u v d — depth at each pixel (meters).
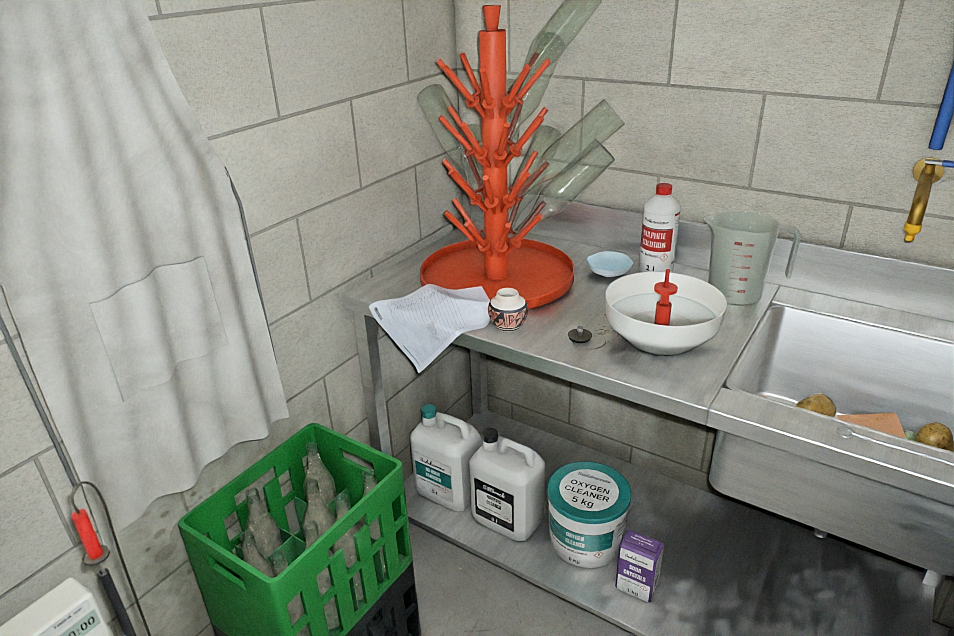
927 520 1.202
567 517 1.755
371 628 1.619
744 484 1.385
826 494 1.291
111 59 1.066
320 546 1.361
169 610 1.549
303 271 1.641
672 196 1.758
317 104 1.548
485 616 1.917
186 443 1.340
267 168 1.474
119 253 1.152
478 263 1.839
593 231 1.910
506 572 2.047
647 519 1.975
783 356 1.643
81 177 1.061
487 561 2.086
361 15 1.594
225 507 1.514
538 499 1.905
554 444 2.280
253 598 1.345
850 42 1.404
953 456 1.124
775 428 1.202
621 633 1.856
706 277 1.732
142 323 1.207
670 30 1.589
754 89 1.542
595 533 1.757
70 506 1.282
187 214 1.240
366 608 1.567
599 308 1.608
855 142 1.476
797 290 1.654
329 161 1.623
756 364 1.583
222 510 1.508
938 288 1.488
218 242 1.310
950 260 1.470
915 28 1.335
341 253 1.737
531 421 2.399
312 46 1.495
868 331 1.508
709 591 1.754
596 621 1.891
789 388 1.669
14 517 1.198
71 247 1.089
